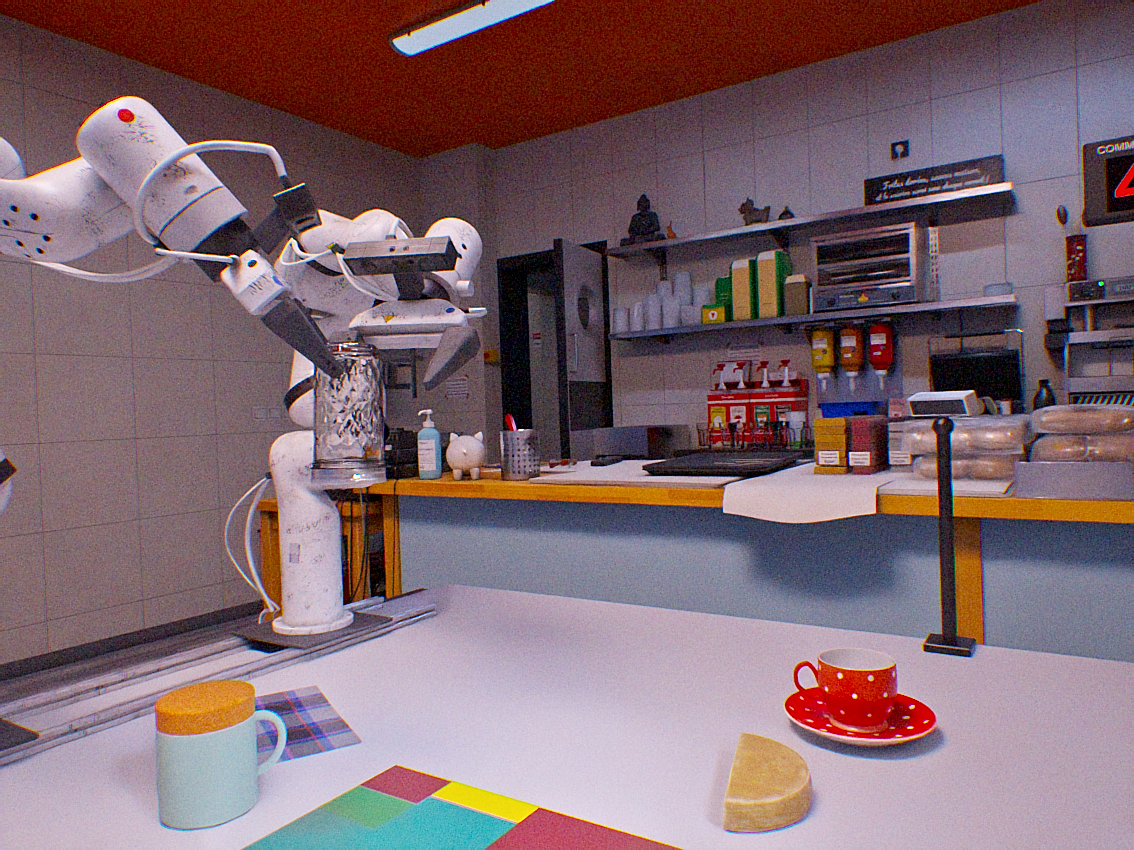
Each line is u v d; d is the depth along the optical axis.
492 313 5.592
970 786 0.732
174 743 0.704
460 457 2.408
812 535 1.851
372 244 0.886
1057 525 1.581
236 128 4.546
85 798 0.772
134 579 4.007
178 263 4.238
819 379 4.424
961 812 0.687
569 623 1.343
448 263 0.868
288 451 1.249
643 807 0.715
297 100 4.656
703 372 4.813
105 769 0.835
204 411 4.343
